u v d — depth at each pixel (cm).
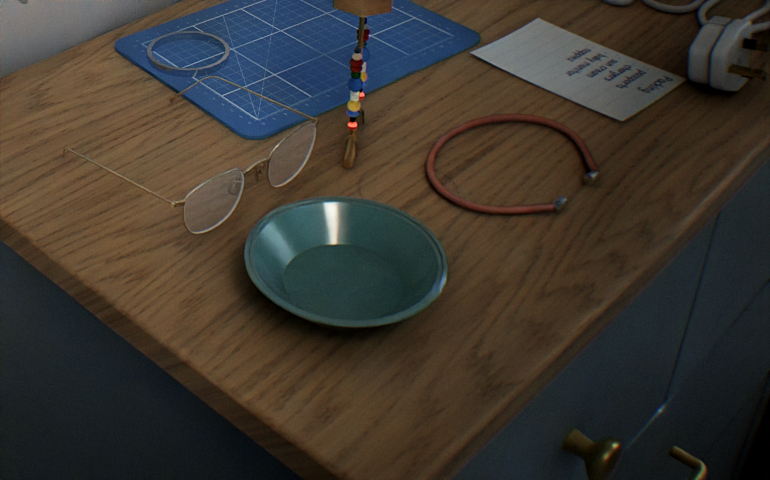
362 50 70.9
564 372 60.0
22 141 74.2
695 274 72.8
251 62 82.0
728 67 72.7
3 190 69.1
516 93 76.6
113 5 90.9
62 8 87.3
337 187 67.7
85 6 88.8
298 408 51.6
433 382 52.5
